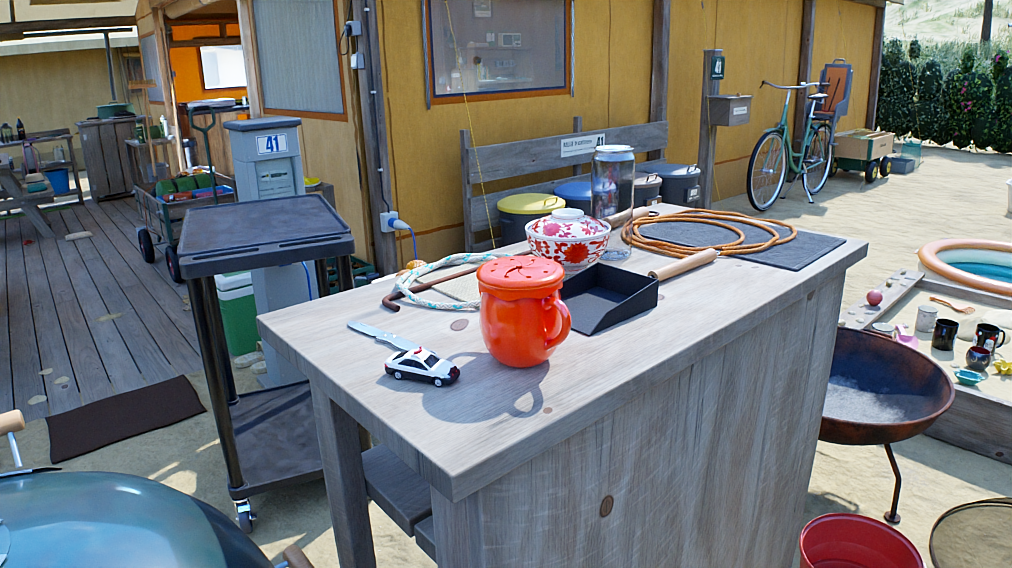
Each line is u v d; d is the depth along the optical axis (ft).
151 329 10.771
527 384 1.932
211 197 12.754
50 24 21.021
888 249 13.938
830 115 18.549
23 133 20.798
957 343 8.027
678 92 16.538
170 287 12.906
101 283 13.282
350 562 2.746
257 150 7.494
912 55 28.920
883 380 6.262
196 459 7.071
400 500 2.521
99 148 21.730
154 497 2.040
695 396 2.400
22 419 2.189
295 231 5.686
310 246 5.179
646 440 2.221
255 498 6.411
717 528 2.870
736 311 2.432
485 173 11.354
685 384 2.324
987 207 17.627
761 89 19.491
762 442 2.997
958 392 6.600
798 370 3.109
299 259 5.169
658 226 3.644
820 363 3.323
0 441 7.330
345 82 10.544
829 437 5.174
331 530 5.948
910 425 4.877
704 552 2.836
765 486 3.180
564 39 13.288
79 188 21.824
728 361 2.528
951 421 6.715
